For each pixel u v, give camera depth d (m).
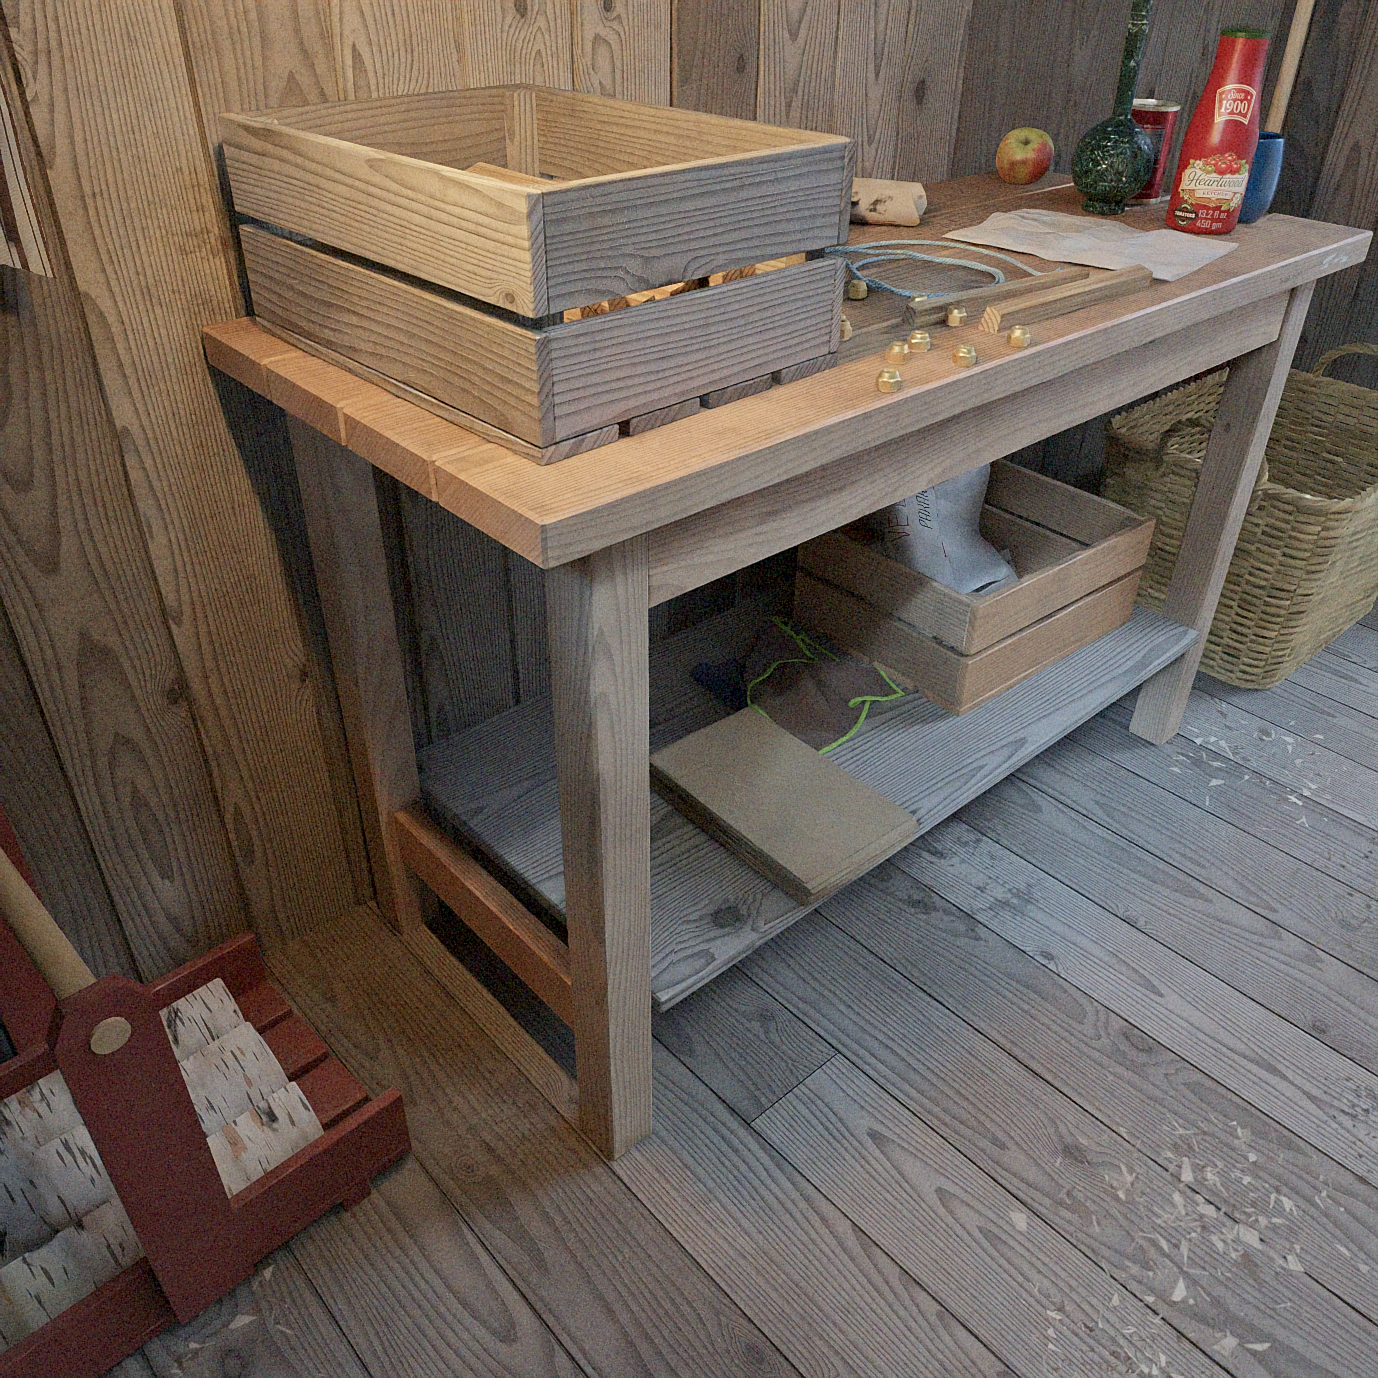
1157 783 1.679
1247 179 1.316
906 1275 1.071
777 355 0.878
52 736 1.089
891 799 1.313
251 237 0.939
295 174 0.848
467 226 0.719
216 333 0.990
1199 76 1.928
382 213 0.783
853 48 1.388
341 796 1.357
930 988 1.356
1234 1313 1.043
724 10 1.242
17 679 1.043
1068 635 1.542
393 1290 1.052
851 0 1.353
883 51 1.423
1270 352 1.415
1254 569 1.768
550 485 0.738
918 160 1.551
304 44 0.974
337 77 1.009
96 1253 0.986
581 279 0.719
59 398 0.966
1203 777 1.692
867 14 1.379
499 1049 1.278
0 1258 0.997
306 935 1.412
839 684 1.467
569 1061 1.264
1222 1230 1.109
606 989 1.018
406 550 1.269
